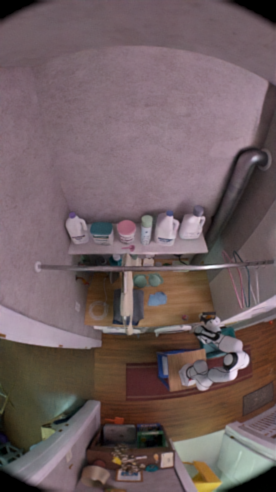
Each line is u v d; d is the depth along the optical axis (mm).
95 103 563
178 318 1400
